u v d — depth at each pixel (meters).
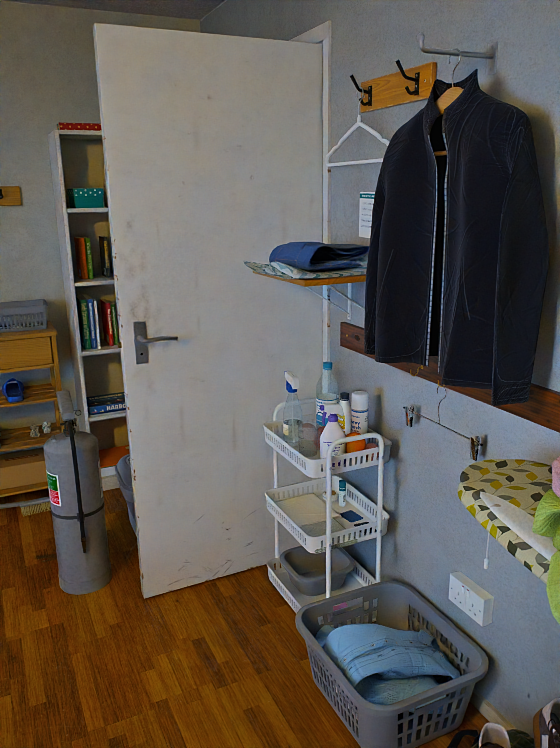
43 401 3.111
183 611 2.394
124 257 2.121
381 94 1.944
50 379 3.405
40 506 3.162
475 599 1.822
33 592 2.524
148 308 2.197
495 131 1.378
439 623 1.994
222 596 2.479
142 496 2.354
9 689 2.028
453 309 1.532
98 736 1.846
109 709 1.943
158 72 2.030
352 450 2.061
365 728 1.723
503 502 1.245
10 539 2.919
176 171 2.128
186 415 2.354
